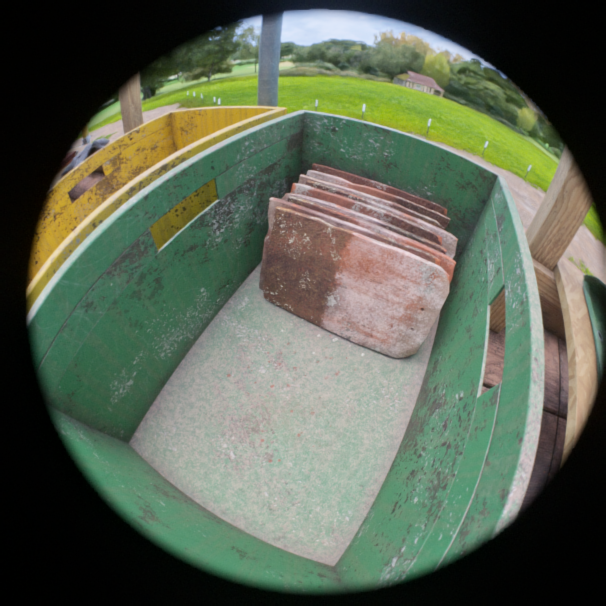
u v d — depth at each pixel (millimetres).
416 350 389
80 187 817
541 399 111
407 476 237
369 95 15478
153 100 22075
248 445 320
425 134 9289
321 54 35800
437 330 442
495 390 163
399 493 225
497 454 116
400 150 380
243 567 128
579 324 228
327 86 17226
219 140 314
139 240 225
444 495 143
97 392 214
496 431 132
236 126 328
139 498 147
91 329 194
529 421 104
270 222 399
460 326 322
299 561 197
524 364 136
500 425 132
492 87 32513
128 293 236
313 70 26432
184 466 285
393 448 329
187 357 387
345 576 162
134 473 197
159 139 504
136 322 262
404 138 360
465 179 359
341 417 356
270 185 422
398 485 243
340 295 392
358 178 437
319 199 403
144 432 302
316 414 356
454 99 38116
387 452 326
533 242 309
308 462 313
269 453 316
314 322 437
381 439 338
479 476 119
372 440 337
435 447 217
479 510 93
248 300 462
